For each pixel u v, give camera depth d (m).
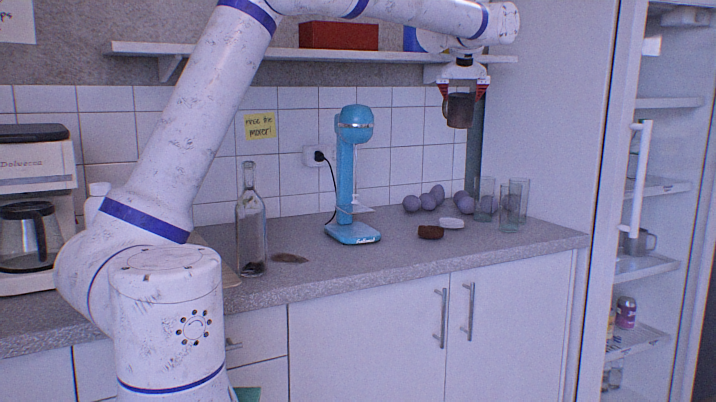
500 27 1.316
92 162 1.534
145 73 1.559
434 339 1.517
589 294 1.746
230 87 1.005
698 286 1.961
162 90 1.581
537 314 1.694
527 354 1.709
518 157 1.956
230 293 1.188
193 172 0.982
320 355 1.352
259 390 0.999
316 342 1.339
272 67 1.725
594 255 1.715
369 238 1.544
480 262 1.485
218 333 0.836
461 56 1.579
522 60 1.897
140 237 0.919
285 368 1.313
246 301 1.187
